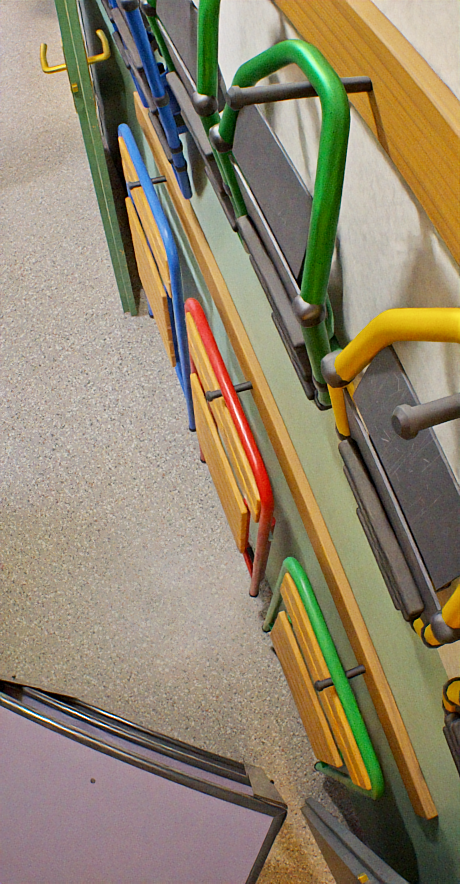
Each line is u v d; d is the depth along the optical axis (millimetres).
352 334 699
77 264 2497
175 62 679
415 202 473
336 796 1802
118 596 2040
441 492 383
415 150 408
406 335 375
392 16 395
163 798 884
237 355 1266
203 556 2086
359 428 477
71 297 2442
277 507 1481
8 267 2500
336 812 1783
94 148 1662
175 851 853
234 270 1147
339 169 410
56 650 1976
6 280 2478
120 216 2581
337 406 520
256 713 1904
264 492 1137
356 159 542
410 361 579
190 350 1414
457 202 384
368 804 1516
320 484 1039
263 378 1179
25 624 2005
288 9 503
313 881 1699
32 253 2522
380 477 468
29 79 2938
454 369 504
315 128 600
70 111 2830
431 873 1048
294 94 416
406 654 852
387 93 412
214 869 842
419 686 833
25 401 2287
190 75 626
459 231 395
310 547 1264
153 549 2095
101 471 2192
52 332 2387
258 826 867
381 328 390
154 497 2158
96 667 1957
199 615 2018
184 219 1351
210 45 530
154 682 1941
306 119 612
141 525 2124
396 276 550
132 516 2135
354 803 1751
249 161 519
